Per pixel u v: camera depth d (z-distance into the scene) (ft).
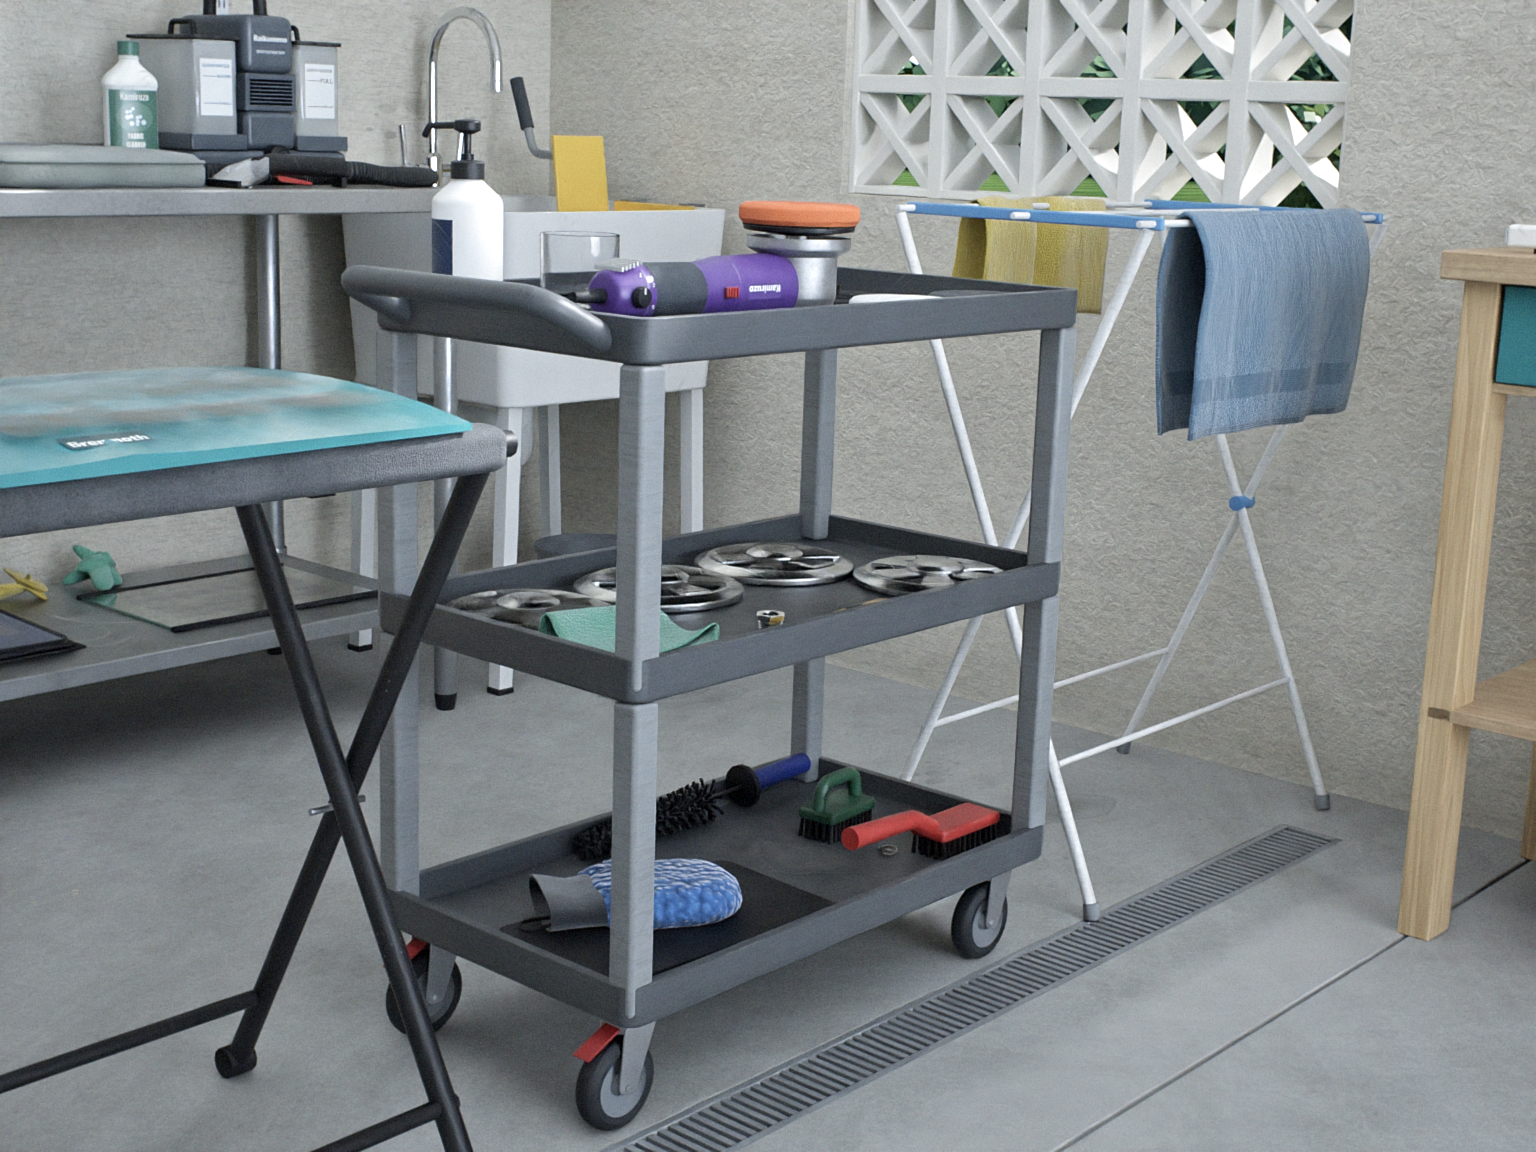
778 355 13.032
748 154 12.965
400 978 6.372
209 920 8.659
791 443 13.062
